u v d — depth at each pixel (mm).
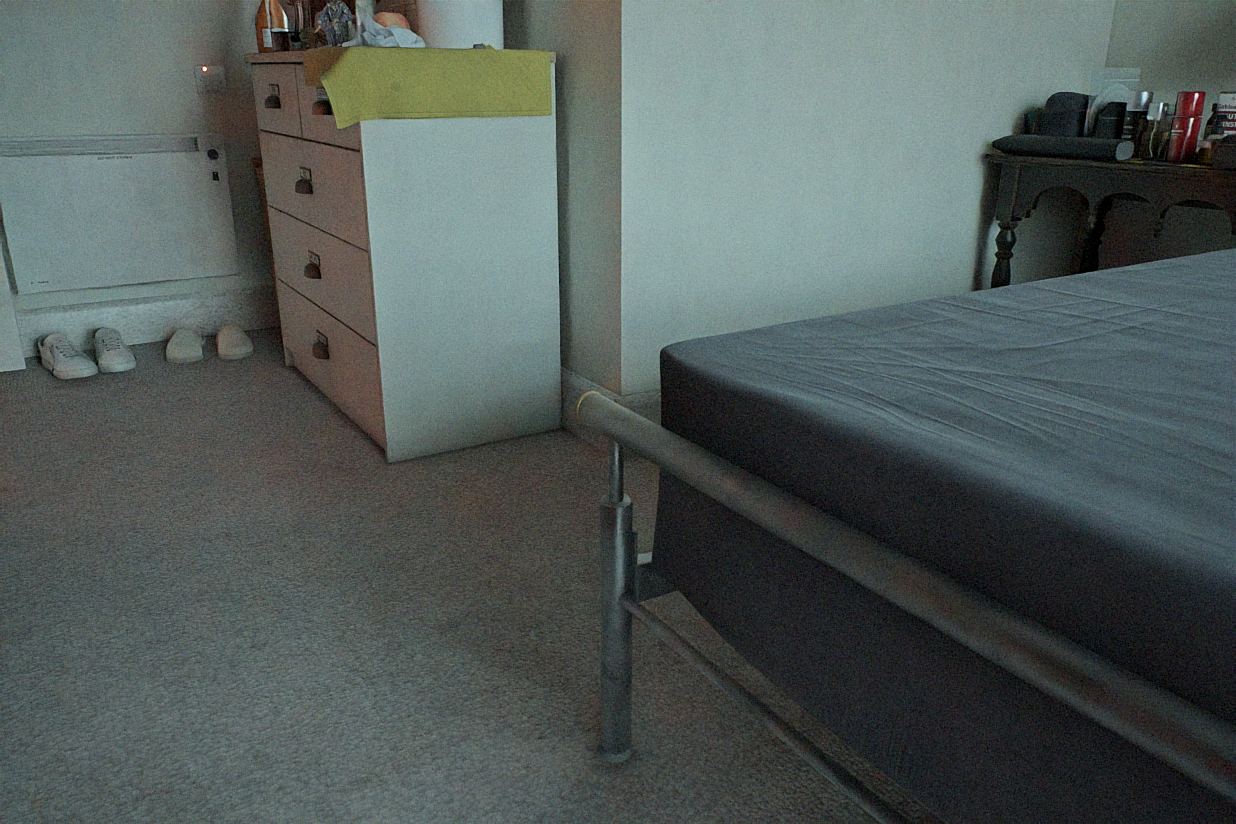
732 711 1308
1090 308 1244
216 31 2967
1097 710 602
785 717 1297
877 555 755
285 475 2071
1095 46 2649
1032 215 2704
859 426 814
